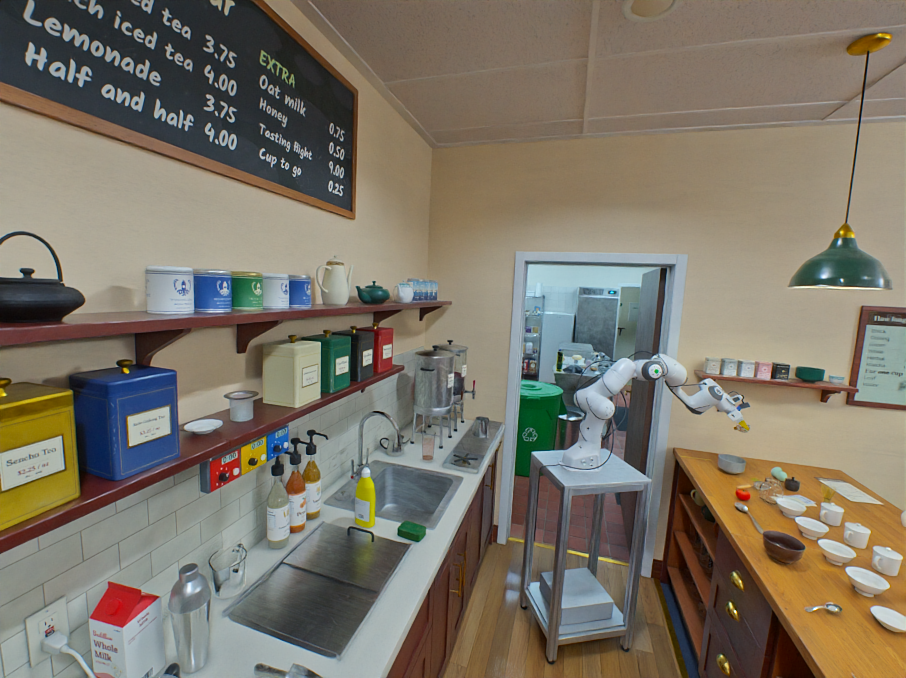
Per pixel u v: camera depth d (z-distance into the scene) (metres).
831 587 1.271
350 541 1.418
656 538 2.563
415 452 2.248
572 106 2.073
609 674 1.903
